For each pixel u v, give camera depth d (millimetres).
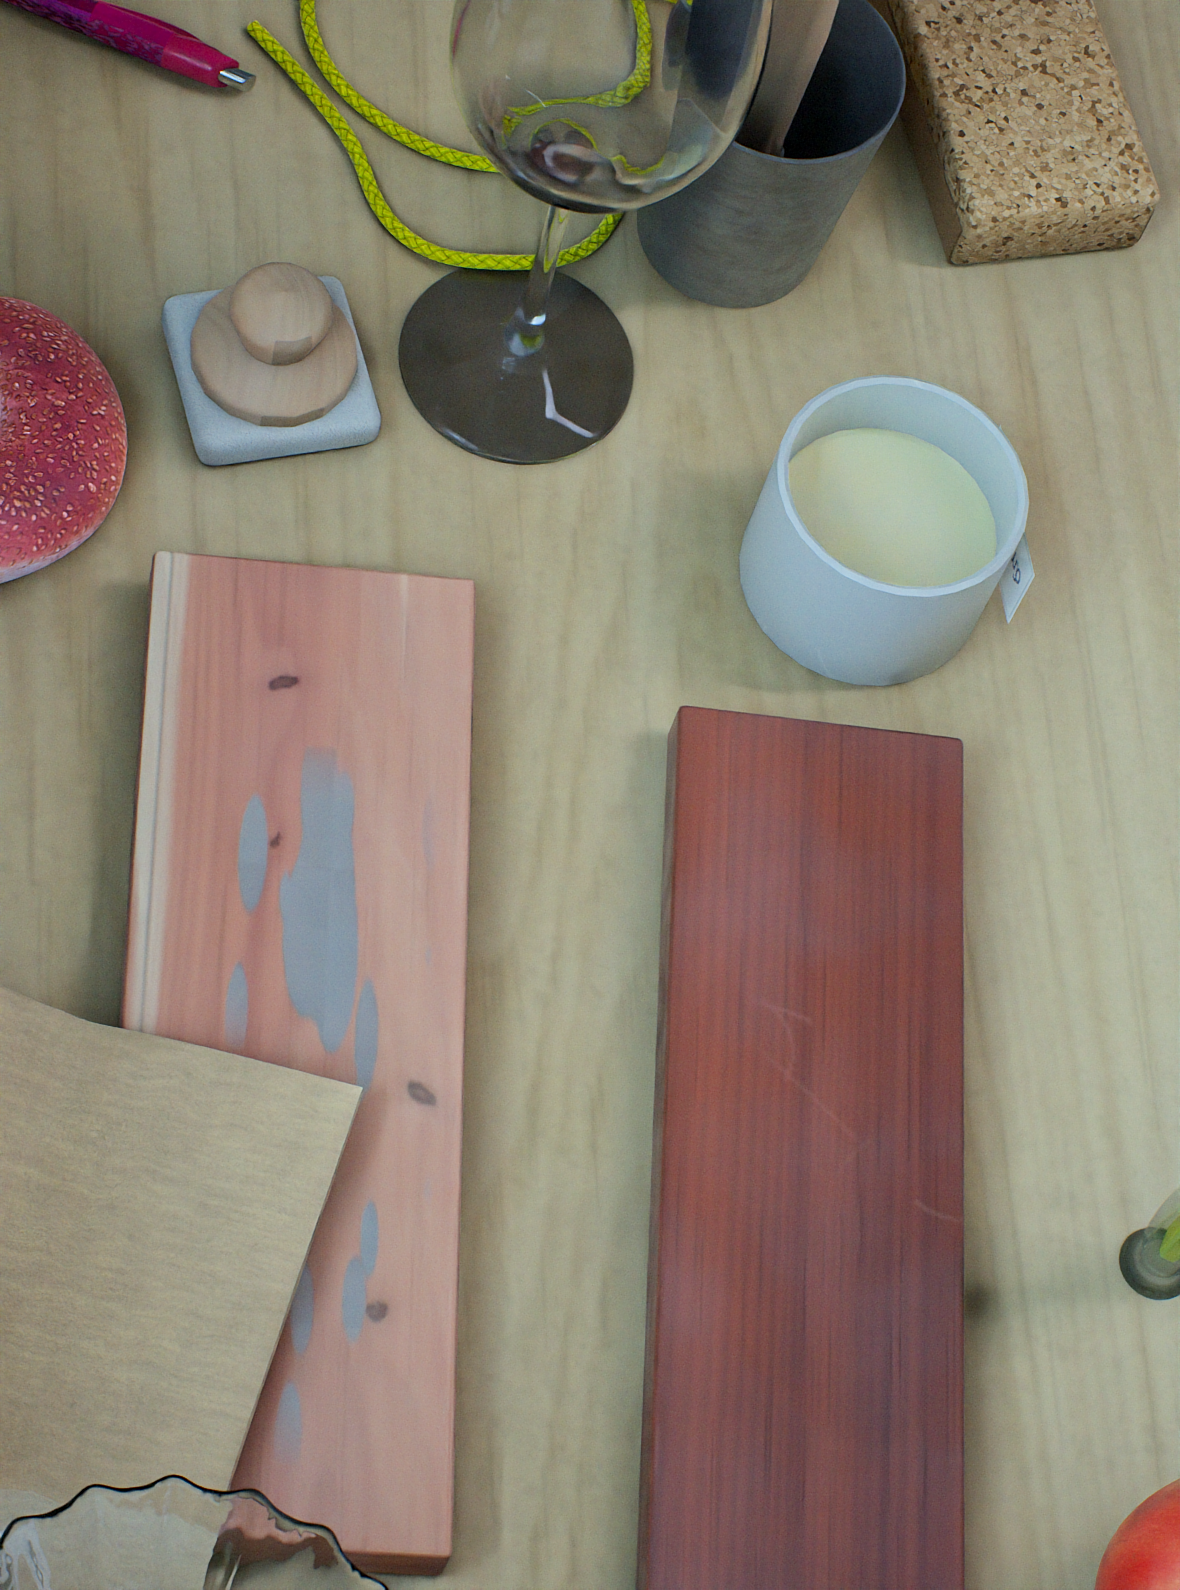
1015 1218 1035
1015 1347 1018
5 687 1051
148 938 1005
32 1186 973
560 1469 981
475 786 1063
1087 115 1169
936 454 1102
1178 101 1215
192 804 1024
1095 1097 1055
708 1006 1026
